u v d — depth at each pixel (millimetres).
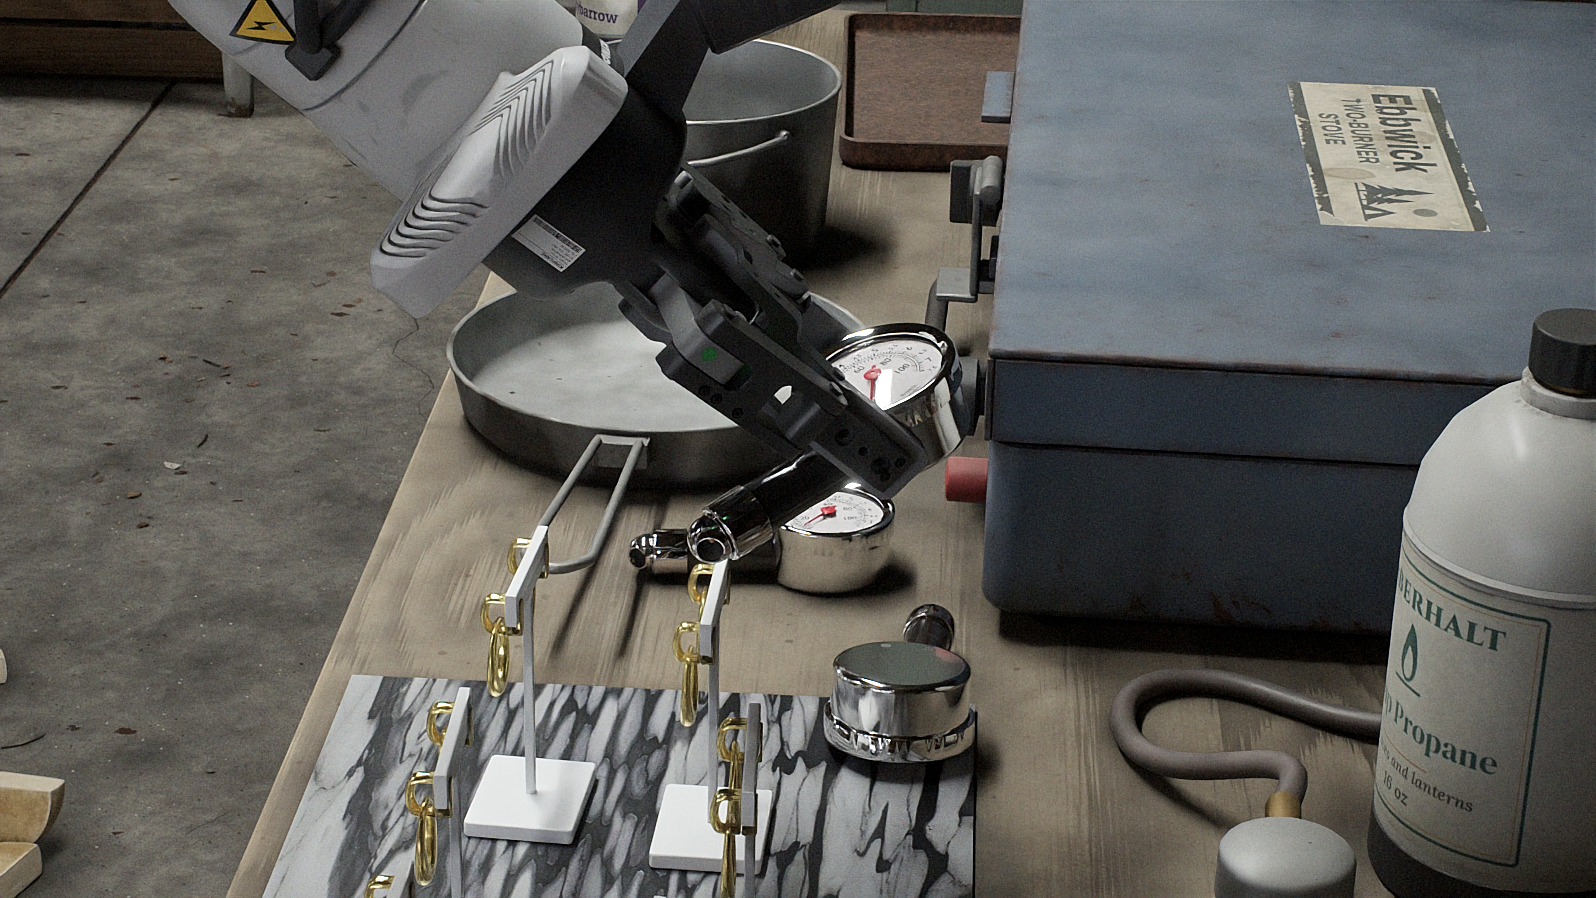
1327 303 1195
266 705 2777
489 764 1090
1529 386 977
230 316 3636
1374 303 1196
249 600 2966
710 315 884
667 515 1301
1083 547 1177
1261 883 955
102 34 4427
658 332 932
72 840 2559
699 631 1001
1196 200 1302
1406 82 1463
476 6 871
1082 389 1149
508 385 1420
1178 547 1174
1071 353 1144
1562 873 1000
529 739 1062
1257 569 1174
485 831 1054
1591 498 956
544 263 903
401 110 869
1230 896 965
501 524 1289
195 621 2923
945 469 1348
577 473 1251
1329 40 1525
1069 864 1053
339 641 1191
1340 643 1206
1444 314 1187
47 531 3096
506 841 1054
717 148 1505
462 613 1215
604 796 1083
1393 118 1409
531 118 839
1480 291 1210
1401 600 1011
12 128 4260
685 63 902
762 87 1632
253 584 2997
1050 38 1518
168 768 2671
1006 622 1217
